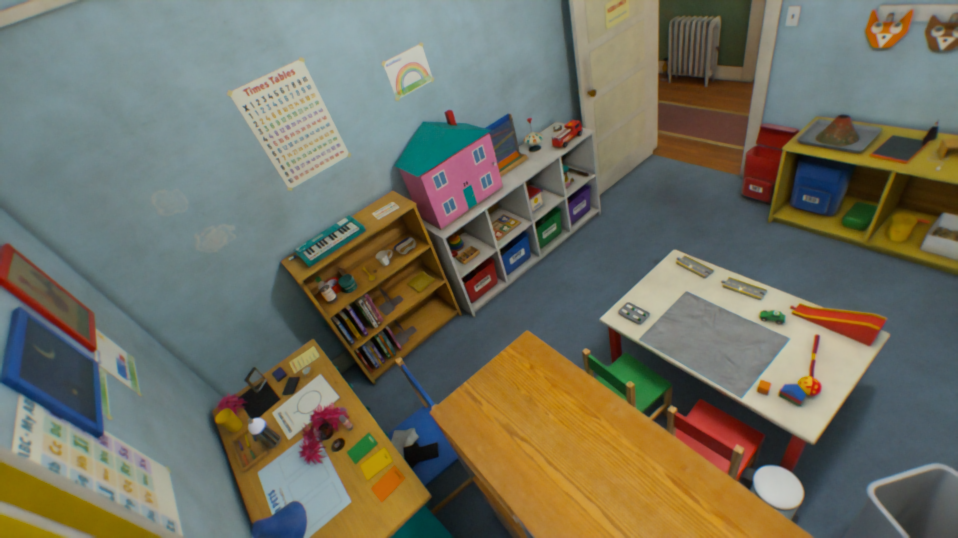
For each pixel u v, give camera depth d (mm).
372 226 2609
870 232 2740
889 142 2594
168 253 2243
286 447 2004
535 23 3064
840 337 1920
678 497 1224
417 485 1719
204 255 2351
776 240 3083
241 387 2792
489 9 2805
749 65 4642
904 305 2503
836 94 2850
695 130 4337
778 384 1843
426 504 1751
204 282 2405
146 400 1762
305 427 2057
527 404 1549
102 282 2120
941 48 2340
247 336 2681
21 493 767
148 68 1914
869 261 2769
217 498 1724
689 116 4553
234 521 1717
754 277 2906
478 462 1444
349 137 2579
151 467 1453
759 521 1138
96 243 2046
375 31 2432
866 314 1855
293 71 2262
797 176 3025
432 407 1839
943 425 2039
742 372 1919
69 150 1864
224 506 1730
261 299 2642
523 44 3072
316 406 2123
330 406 2022
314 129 2439
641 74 3641
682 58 4948
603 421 1435
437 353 3134
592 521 1236
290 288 2728
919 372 2229
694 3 4709
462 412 1593
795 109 3080
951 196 2689
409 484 1730
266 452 1993
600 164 3784
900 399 2163
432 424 2244
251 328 2676
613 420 1429
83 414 1288
